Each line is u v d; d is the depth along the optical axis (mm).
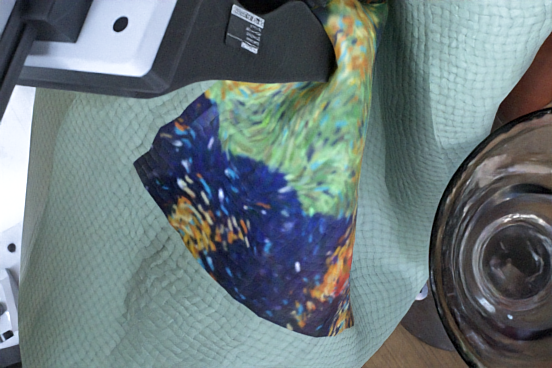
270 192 279
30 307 353
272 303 297
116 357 319
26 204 370
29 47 195
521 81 293
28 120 897
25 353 351
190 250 298
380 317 357
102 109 314
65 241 336
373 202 350
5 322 868
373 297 356
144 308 311
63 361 332
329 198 278
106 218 318
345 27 259
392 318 361
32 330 349
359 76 265
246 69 234
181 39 198
